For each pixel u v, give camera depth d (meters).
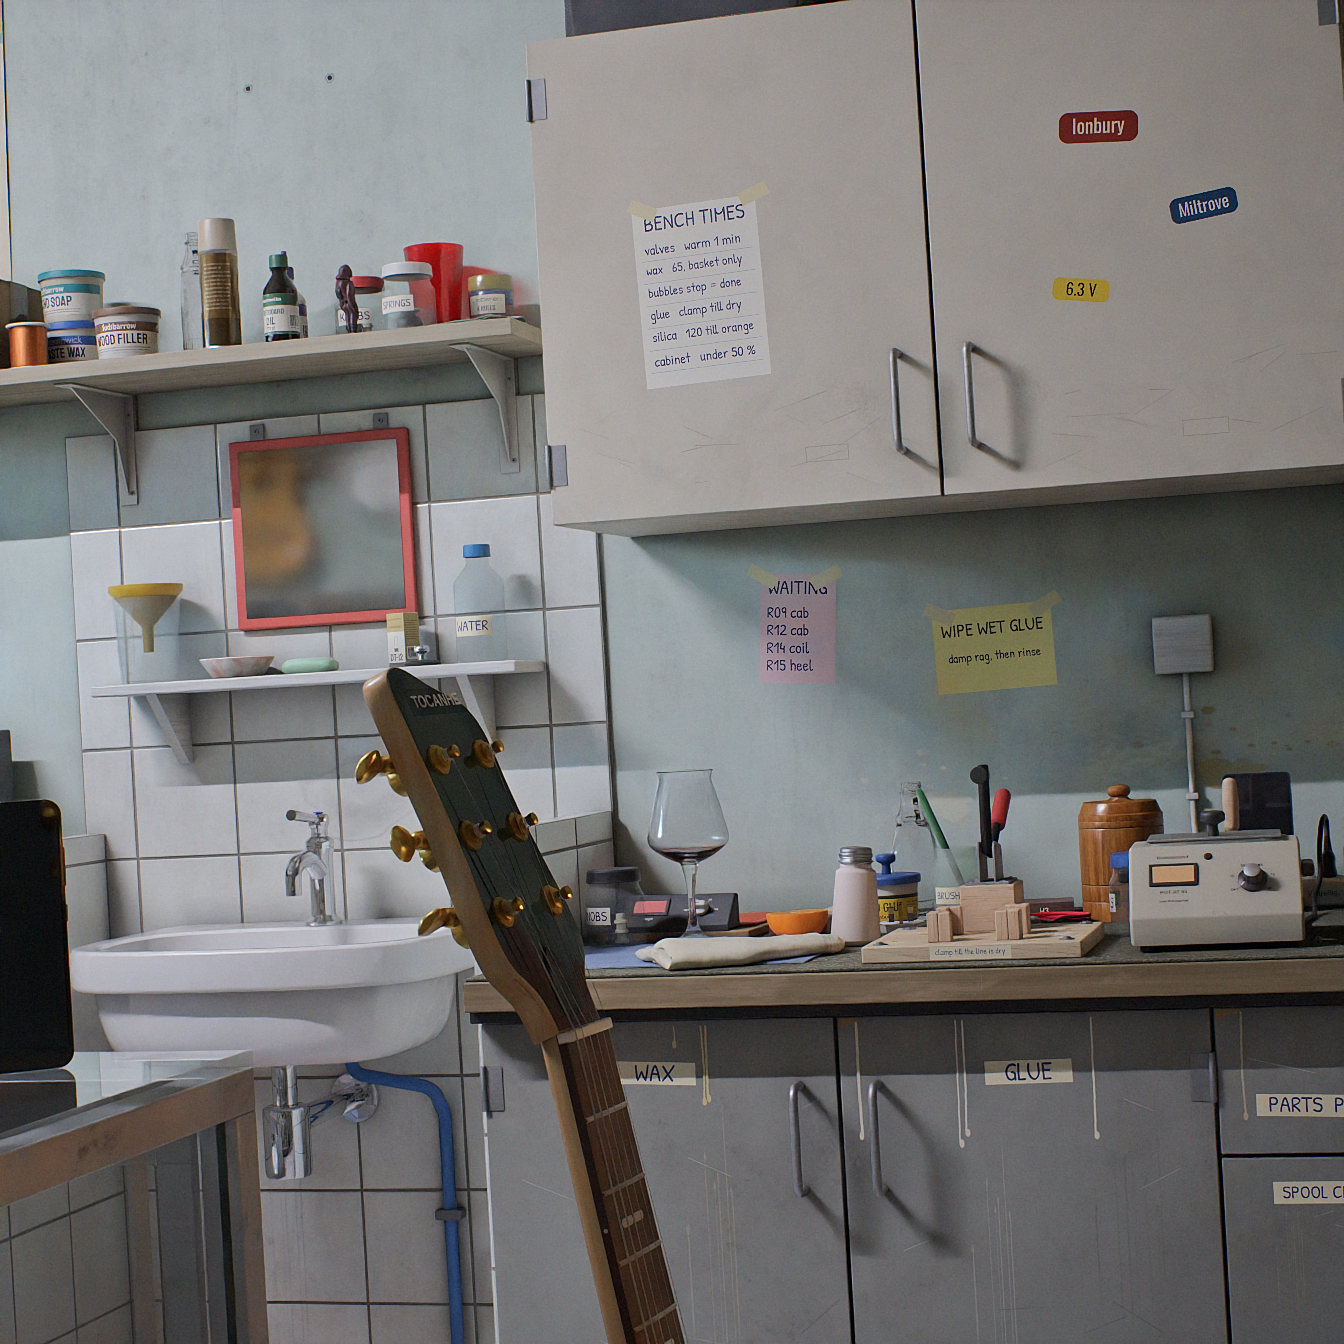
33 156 3.607
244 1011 3.103
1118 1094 2.638
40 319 3.552
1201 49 2.864
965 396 2.902
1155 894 2.670
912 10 2.954
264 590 3.491
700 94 3.021
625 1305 1.154
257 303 3.515
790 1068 2.731
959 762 3.256
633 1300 1.159
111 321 3.367
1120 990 2.597
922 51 2.949
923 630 3.267
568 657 3.388
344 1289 3.478
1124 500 3.198
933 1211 2.690
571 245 3.065
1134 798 3.196
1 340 3.441
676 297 3.029
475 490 3.422
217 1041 3.120
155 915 3.552
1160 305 2.877
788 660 3.314
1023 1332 2.665
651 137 3.037
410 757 1.174
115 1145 1.321
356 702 3.469
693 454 3.025
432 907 3.441
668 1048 2.768
